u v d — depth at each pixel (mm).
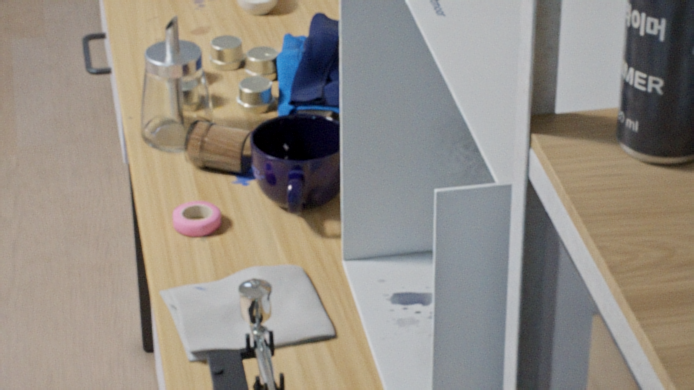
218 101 2240
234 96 2251
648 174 1266
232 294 1859
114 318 3150
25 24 4148
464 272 1447
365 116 1840
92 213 3447
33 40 4078
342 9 1776
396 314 1837
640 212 1223
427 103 1846
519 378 1462
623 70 1266
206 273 1913
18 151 3650
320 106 2157
